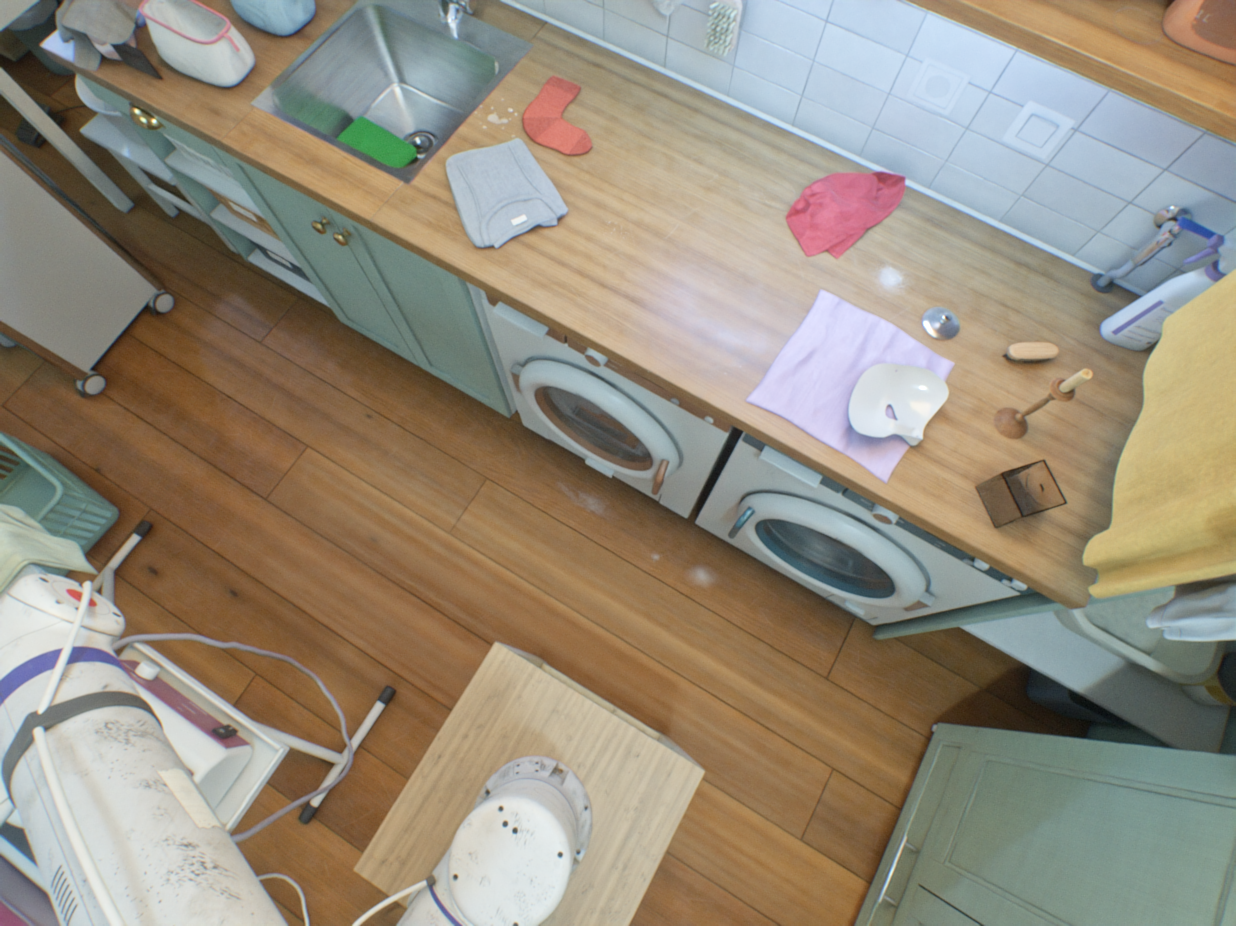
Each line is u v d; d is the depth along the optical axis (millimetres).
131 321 2146
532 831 809
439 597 1875
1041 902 1084
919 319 1164
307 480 1980
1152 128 960
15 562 985
